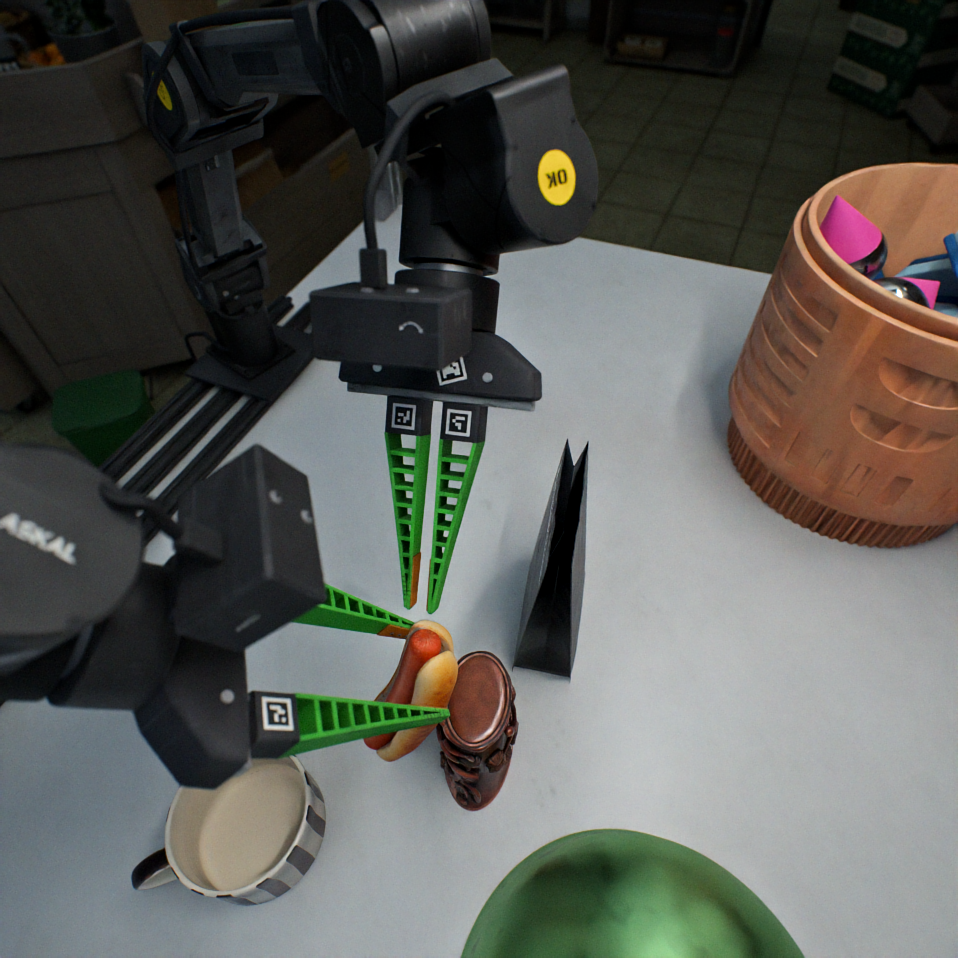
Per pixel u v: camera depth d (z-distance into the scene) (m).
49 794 0.531
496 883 0.485
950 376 0.485
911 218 0.667
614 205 2.635
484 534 0.694
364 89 0.308
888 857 0.493
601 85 3.501
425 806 0.520
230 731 0.259
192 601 0.226
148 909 0.478
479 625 0.624
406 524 0.401
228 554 0.228
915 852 0.495
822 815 0.512
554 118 0.284
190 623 0.222
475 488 0.736
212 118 0.502
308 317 0.931
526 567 0.666
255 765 0.528
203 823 0.505
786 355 0.594
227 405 0.821
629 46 3.630
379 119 0.312
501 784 0.527
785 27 4.085
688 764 0.538
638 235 2.479
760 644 0.607
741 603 0.635
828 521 0.668
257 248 0.728
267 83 0.397
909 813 0.512
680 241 2.445
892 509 0.599
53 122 1.353
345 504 0.724
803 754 0.542
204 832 0.504
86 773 0.541
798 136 3.034
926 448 0.539
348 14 0.288
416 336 0.277
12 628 0.168
